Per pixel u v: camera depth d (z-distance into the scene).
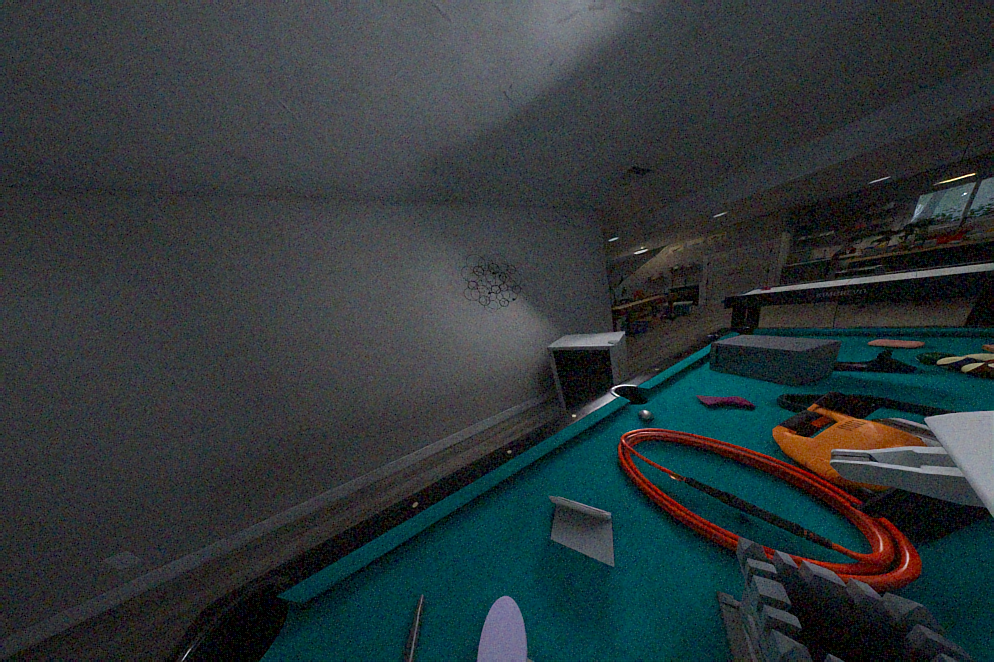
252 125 0.664
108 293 0.814
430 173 1.041
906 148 2.040
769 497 0.380
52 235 0.741
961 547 0.278
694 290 6.048
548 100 0.784
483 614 0.307
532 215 1.636
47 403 0.794
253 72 0.541
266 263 1.001
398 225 1.227
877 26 0.760
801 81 0.942
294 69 0.552
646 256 6.679
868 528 0.298
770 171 1.691
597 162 1.234
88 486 0.871
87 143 0.621
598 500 0.437
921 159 2.504
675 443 0.542
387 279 1.249
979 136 2.124
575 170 1.270
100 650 0.805
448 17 0.515
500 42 0.584
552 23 0.566
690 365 0.963
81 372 0.816
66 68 0.471
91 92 0.517
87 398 0.833
